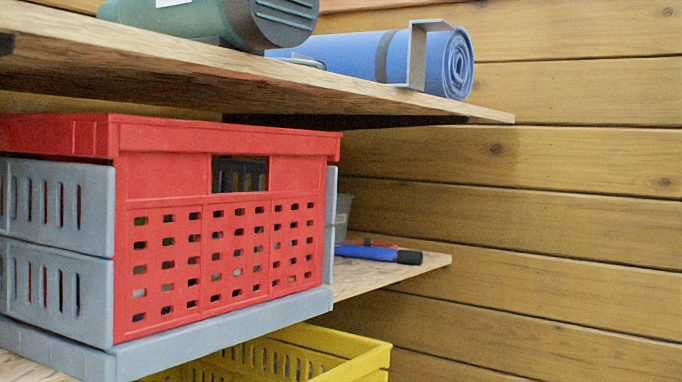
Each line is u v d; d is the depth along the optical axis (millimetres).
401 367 1396
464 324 1309
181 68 542
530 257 1227
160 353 562
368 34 1061
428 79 981
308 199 763
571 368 1189
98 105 1074
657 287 1101
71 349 538
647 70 1099
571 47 1169
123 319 537
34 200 567
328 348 1007
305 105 961
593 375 1167
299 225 751
